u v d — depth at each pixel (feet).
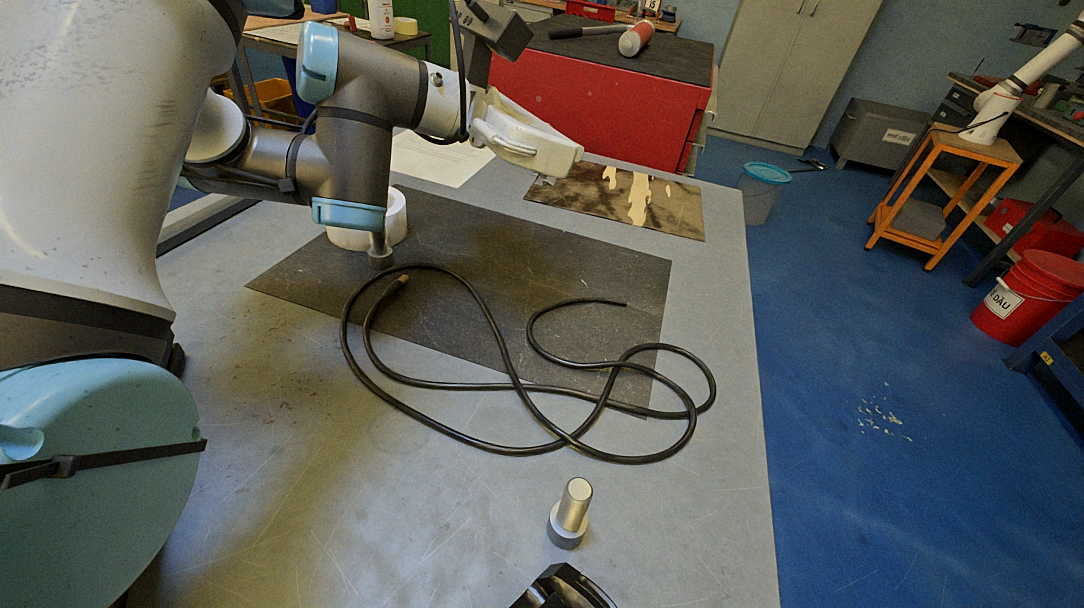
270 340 1.505
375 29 5.665
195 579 0.969
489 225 2.264
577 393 1.479
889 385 5.665
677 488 1.289
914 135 11.070
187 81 0.595
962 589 3.810
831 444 4.814
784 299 6.844
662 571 1.111
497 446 1.289
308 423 1.289
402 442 1.283
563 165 1.392
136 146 0.537
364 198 1.256
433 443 1.294
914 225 8.064
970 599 3.755
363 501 1.142
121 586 0.507
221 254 1.812
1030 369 6.325
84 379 0.439
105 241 0.507
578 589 0.896
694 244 2.408
